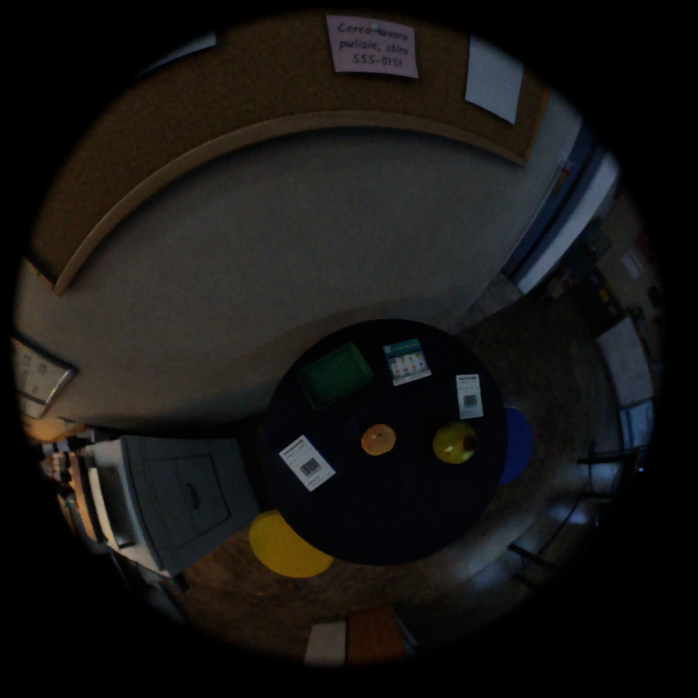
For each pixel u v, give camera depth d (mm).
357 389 414
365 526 275
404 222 299
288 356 602
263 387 773
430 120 122
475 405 373
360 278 403
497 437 329
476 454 321
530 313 1576
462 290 688
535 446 964
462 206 290
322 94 88
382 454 348
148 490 326
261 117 94
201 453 757
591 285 1220
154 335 273
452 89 75
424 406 387
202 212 162
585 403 967
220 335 375
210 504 591
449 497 285
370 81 78
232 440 1122
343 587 622
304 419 389
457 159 190
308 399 409
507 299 1669
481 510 251
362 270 382
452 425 302
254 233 224
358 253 336
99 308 149
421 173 212
